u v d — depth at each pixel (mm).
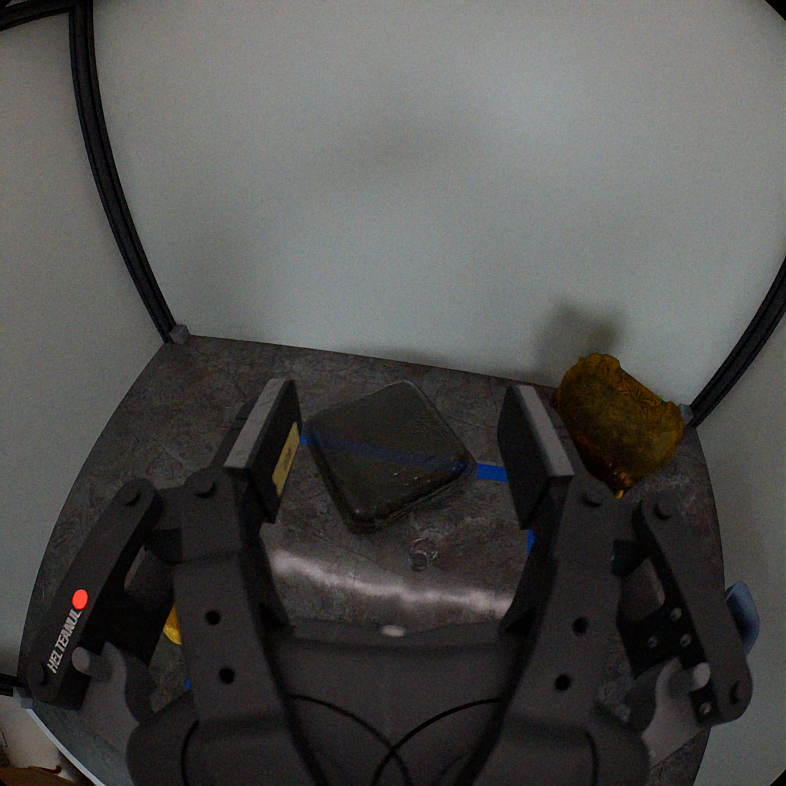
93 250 450
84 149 314
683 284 379
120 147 360
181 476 515
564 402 428
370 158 383
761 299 310
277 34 230
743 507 345
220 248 544
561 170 331
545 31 180
